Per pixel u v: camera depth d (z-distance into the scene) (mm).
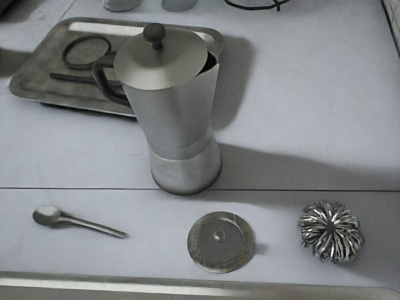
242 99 614
